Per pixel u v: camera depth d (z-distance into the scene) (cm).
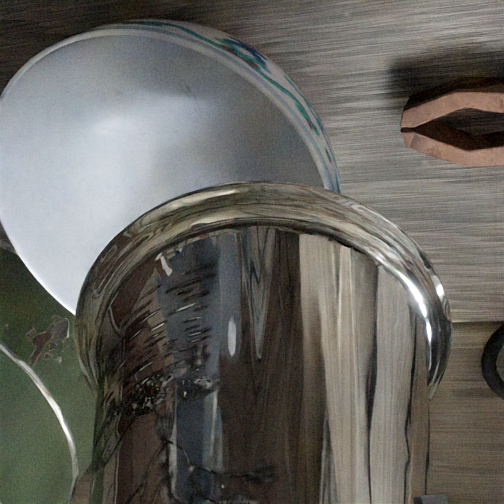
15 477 43.0
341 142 40.9
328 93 40.0
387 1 37.5
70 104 40.3
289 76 36.4
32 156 40.3
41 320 46.7
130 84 40.6
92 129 41.4
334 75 39.6
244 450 24.0
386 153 40.5
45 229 41.1
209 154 41.7
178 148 42.0
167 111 41.3
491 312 42.5
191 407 25.3
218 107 40.5
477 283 42.1
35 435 44.3
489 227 40.7
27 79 37.2
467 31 37.1
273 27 39.4
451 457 47.0
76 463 47.0
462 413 45.6
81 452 47.6
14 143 39.3
